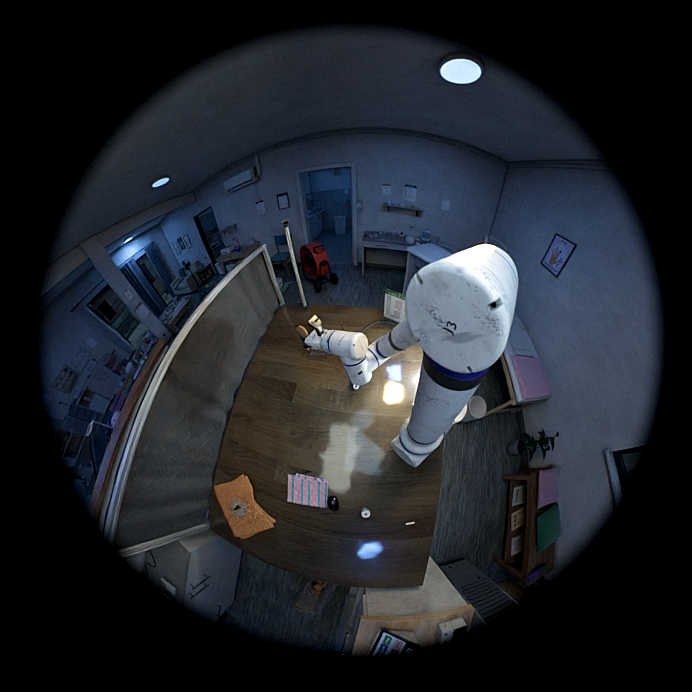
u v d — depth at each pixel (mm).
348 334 601
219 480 504
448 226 2101
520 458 852
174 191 994
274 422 789
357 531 410
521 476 581
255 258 949
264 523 381
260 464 625
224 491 451
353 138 1186
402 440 455
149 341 1659
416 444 409
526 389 798
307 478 602
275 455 670
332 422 801
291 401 873
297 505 498
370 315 1272
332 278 2676
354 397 887
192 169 765
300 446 714
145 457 179
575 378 488
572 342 567
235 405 832
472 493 807
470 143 742
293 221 2533
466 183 1352
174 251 2869
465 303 110
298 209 2325
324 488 569
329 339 637
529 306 1223
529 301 1216
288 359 1049
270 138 945
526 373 894
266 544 307
